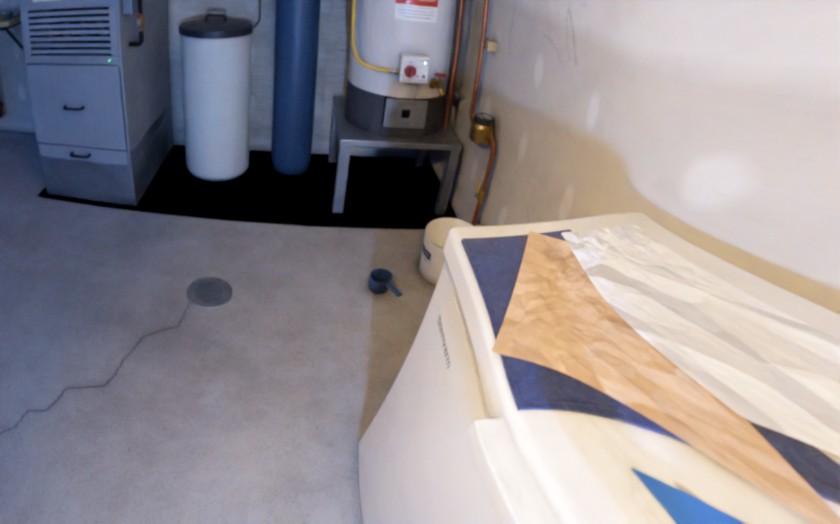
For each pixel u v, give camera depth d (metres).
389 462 0.613
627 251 0.493
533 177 1.323
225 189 2.367
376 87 2.002
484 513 0.323
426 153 2.703
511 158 1.529
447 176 2.033
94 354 1.273
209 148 2.360
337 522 0.724
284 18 2.217
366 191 2.356
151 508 0.741
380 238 1.961
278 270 1.767
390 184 2.422
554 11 1.177
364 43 1.998
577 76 1.045
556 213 1.116
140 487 0.784
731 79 0.555
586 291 0.428
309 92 2.356
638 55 0.724
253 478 0.840
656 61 0.671
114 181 2.145
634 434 0.283
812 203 0.497
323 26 2.490
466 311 0.503
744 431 0.296
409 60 1.833
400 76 1.864
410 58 1.829
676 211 0.613
